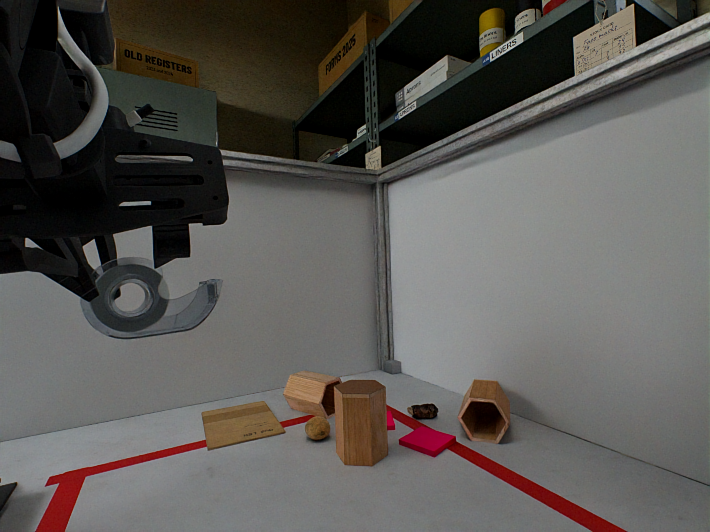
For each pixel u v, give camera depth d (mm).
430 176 1030
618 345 626
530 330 770
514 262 800
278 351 1052
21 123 117
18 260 203
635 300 603
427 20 1274
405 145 1600
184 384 929
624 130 611
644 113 586
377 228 1199
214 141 1490
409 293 1124
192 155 219
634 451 609
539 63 989
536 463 603
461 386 945
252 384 1013
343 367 1154
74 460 666
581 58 721
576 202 682
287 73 2147
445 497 521
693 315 539
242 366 1001
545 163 733
